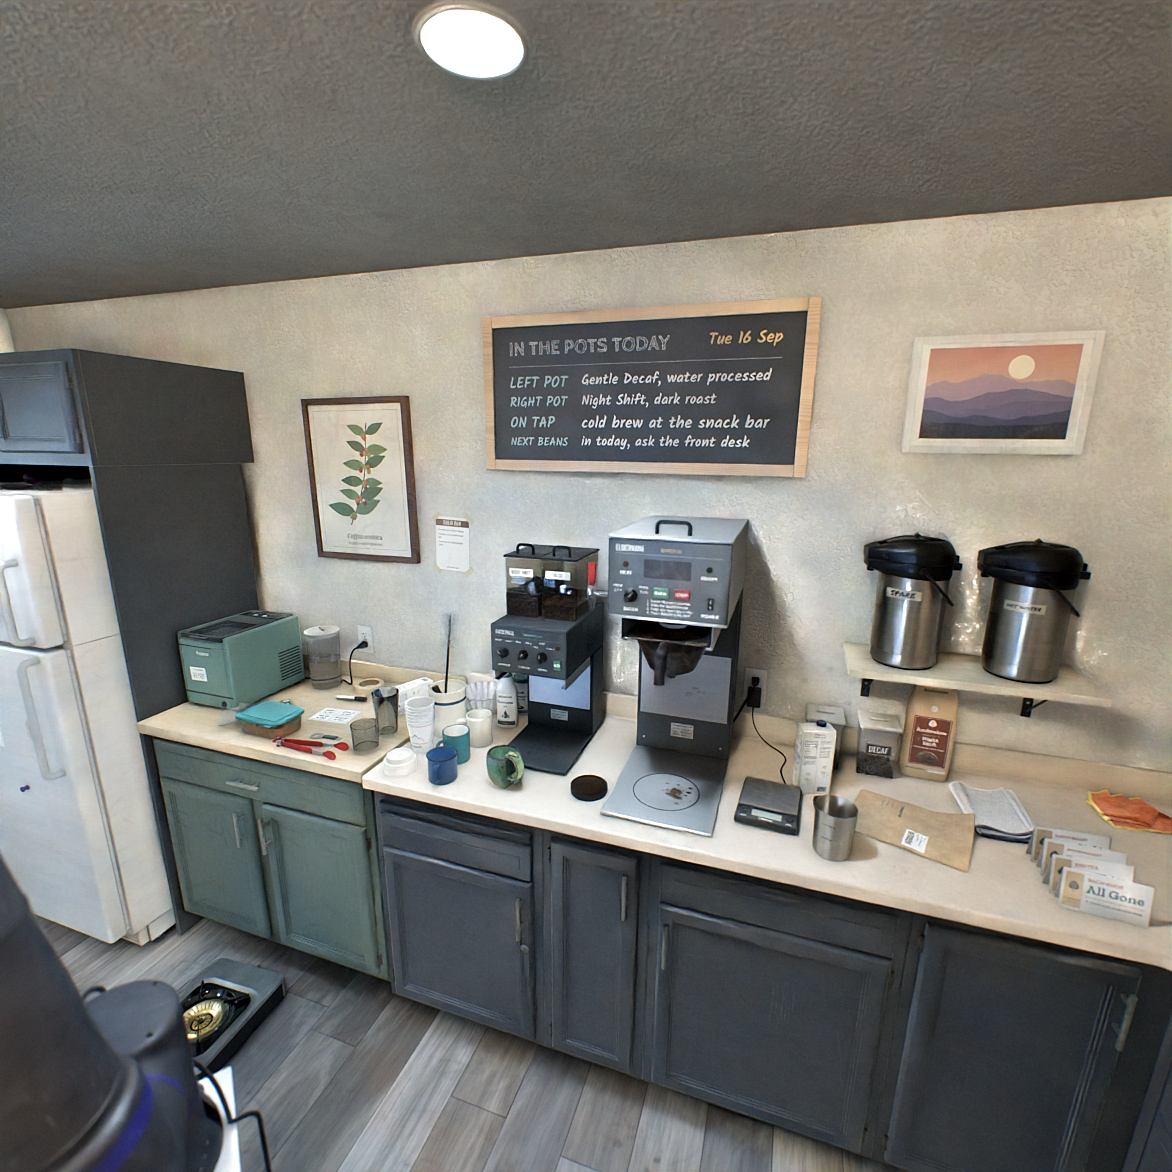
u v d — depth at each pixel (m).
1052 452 1.517
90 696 1.929
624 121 1.082
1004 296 1.497
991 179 1.289
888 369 1.614
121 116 1.079
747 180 1.312
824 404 1.684
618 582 1.413
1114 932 1.177
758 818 1.495
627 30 0.845
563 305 1.855
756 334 1.682
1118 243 1.405
